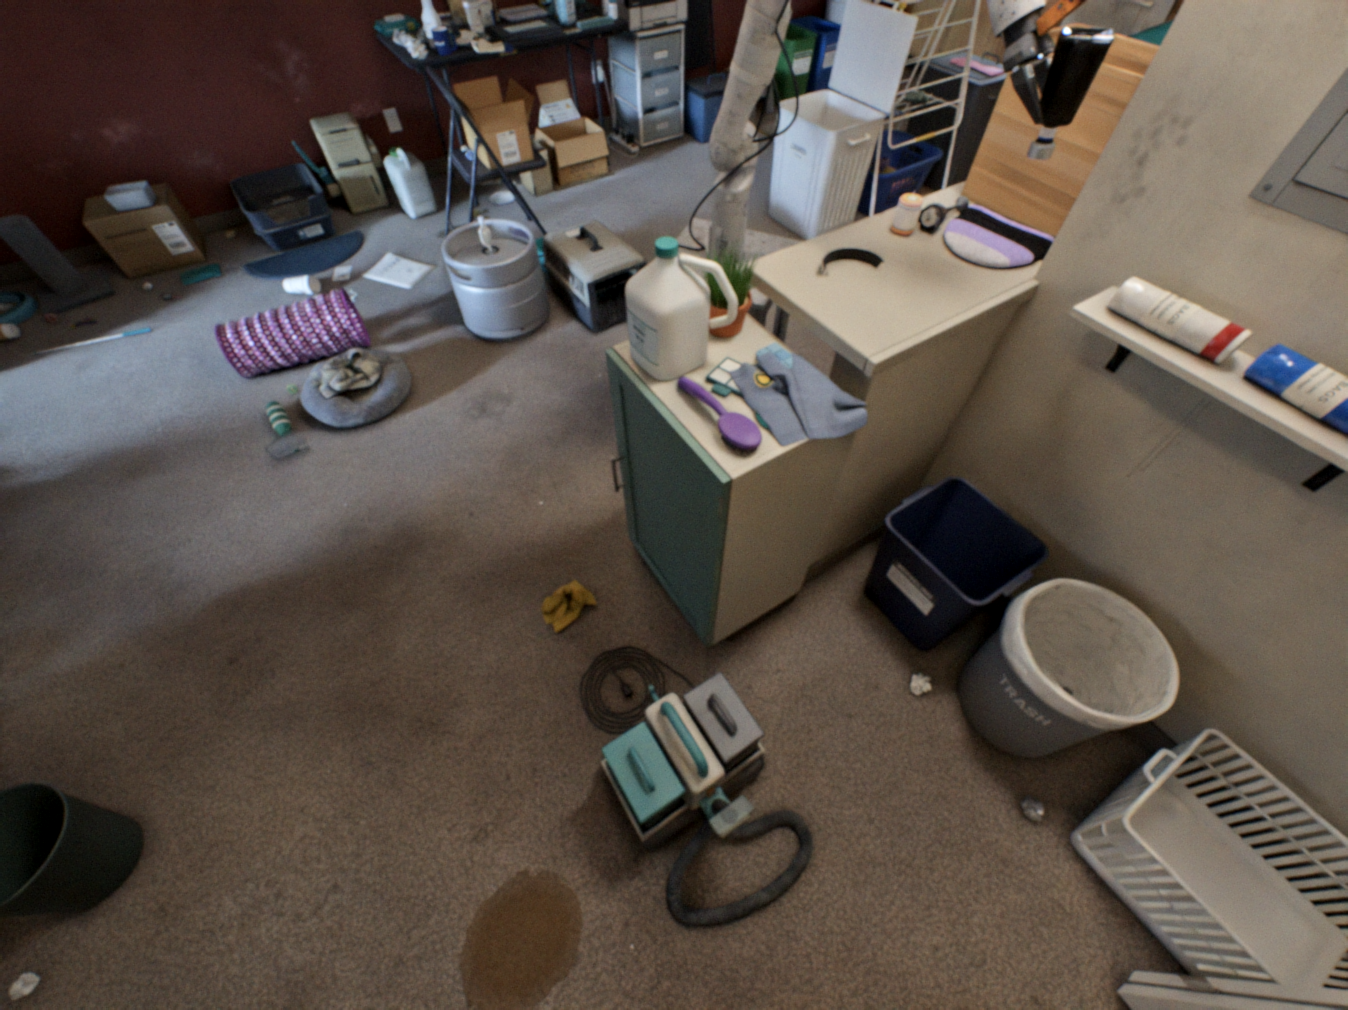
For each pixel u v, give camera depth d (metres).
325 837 1.420
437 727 1.578
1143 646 1.335
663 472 1.322
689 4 3.690
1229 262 0.969
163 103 2.792
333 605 1.806
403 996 1.237
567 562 1.894
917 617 1.612
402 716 1.596
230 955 1.282
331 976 1.259
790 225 3.166
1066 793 1.467
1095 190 1.087
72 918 1.325
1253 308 0.969
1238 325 0.952
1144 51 1.198
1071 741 1.361
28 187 2.739
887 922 1.309
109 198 2.837
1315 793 1.226
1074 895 1.337
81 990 1.248
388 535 1.965
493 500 2.053
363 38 3.025
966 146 3.242
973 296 1.215
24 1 2.382
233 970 1.266
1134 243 1.071
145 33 2.614
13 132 2.601
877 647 1.708
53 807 1.331
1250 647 1.209
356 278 2.925
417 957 1.277
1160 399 1.148
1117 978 1.246
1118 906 1.323
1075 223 1.140
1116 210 1.072
